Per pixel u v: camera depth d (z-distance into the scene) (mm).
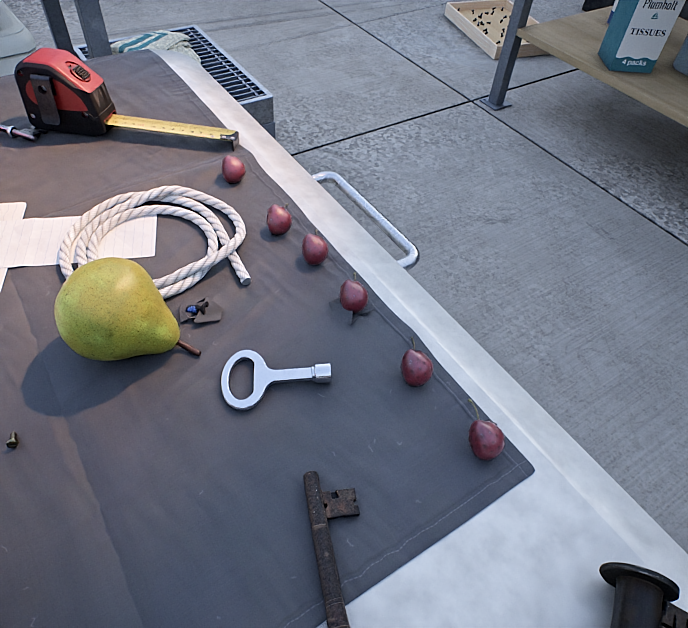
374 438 358
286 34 2203
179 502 323
